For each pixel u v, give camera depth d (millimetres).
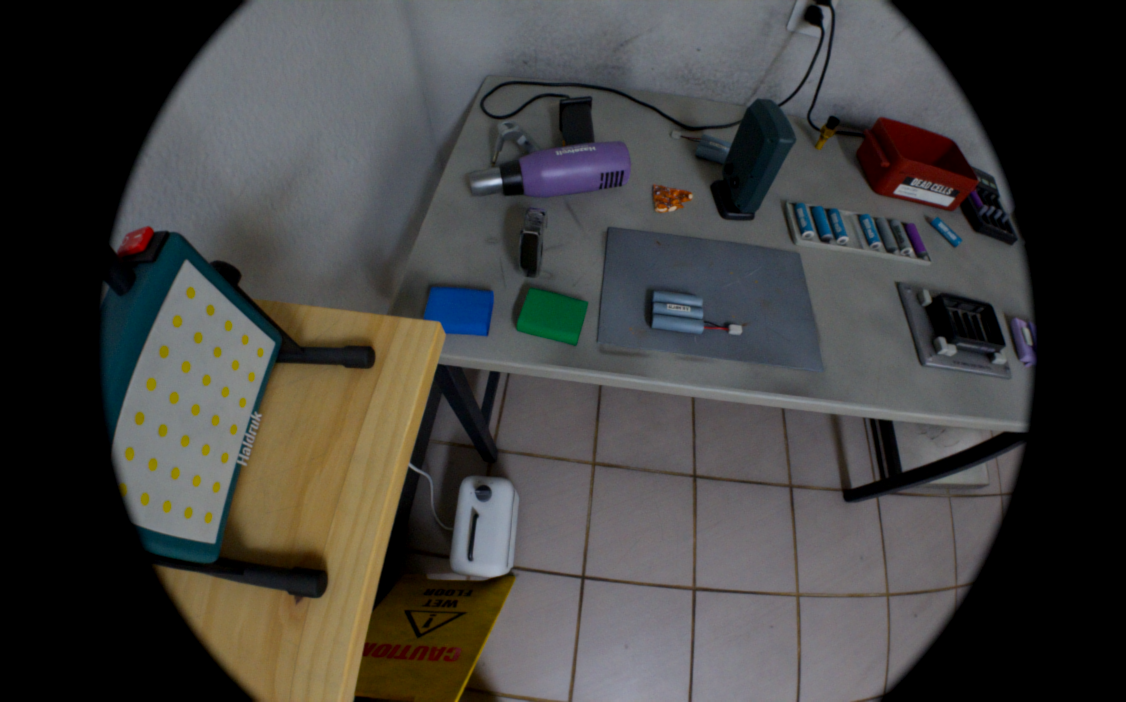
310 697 225
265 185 459
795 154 728
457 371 663
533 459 1196
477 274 562
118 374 152
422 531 1089
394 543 1010
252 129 419
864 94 729
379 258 783
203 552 203
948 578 1047
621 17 690
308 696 225
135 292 167
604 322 531
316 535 275
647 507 1146
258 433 307
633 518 1130
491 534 894
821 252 612
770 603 1032
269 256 487
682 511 1144
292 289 542
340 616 252
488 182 587
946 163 702
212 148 369
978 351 522
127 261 173
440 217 610
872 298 575
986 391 509
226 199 403
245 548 266
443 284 552
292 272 537
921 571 1064
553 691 924
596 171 594
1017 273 632
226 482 226
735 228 625
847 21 618
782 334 534
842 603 1029
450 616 776
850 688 917
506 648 966
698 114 769
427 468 1170
